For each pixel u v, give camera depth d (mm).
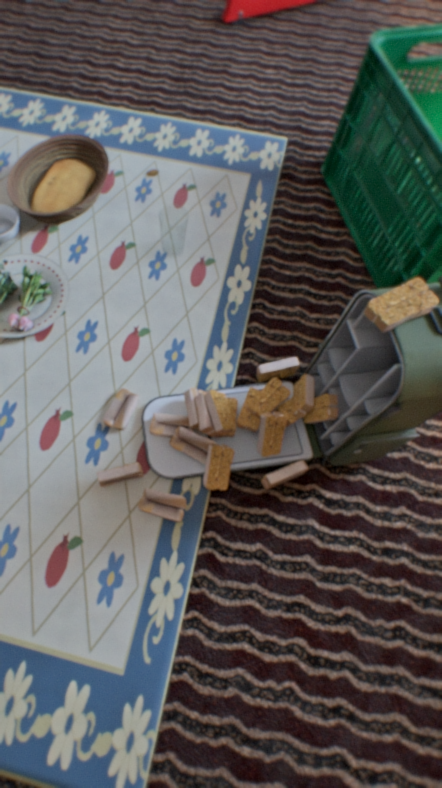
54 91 1285
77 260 1035
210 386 908
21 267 1010
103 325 964
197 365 928
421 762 663
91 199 1046
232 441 846
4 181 1135
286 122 1243
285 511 809
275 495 821
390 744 672
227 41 1396
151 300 992
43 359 928
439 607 748
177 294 1000
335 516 807
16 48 1367
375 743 672
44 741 667
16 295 987
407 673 709
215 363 930
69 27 1415
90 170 1129
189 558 774
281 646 722
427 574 769
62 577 759
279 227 1086
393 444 732
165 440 846
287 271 1031
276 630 731
